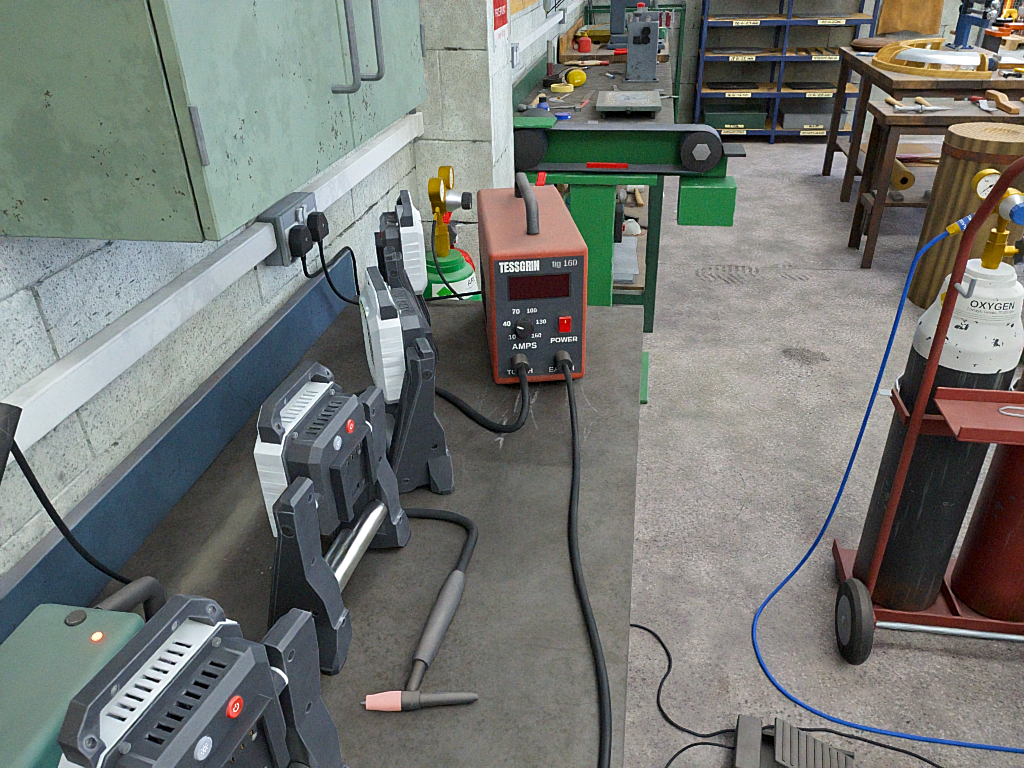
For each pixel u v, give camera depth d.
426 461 0.997
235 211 0.722
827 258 4.152
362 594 0.861
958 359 1.578
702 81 6.791
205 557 0.920
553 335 1.195
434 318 1.493
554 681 0.752
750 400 2.903
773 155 6.129
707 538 2.243
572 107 3.357
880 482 1.846
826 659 1.857
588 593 0.853
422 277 1.271
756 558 2.165
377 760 0.684
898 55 4.213
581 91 3.709
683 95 6.874
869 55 4.765
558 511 0.977
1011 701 1.743
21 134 0.679
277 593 0.739
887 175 3.770
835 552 2.102
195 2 0.639
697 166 2.582
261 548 0.931
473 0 1.857
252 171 0.749
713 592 2.057
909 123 3.617
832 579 2.087
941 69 4.139
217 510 0.997
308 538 0.704
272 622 0.772
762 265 4.089
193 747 0.450
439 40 1.916
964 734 1.674
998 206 1.483
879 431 2.700
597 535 0.936
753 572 2.118
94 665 0.606
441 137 2.035
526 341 1.196
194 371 1.103
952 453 1.675
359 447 0.769
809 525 2.280
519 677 0.758
